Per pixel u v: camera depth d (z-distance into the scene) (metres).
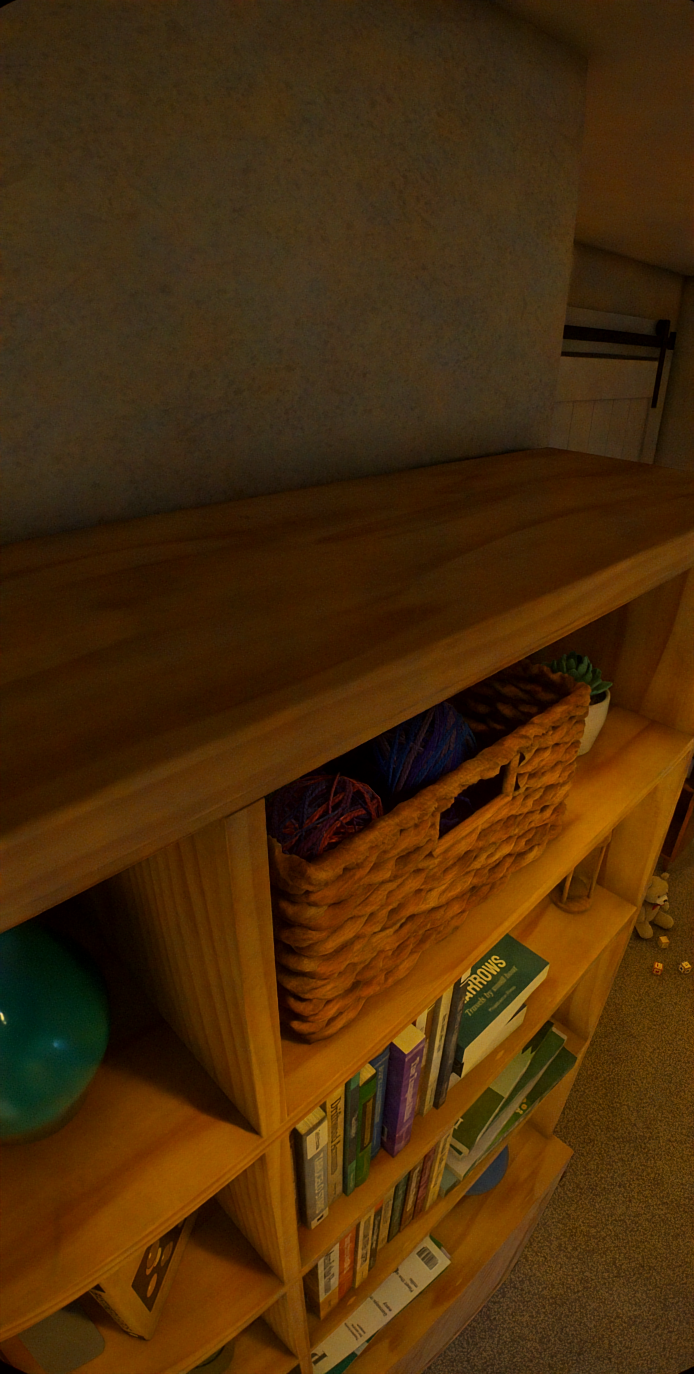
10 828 0.159
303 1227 0.511
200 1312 0.447
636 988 2.355
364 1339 0.843
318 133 0.425
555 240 0.648
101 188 0.348
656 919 2.604
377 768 0.498
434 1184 0.740
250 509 0.449
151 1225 0.297
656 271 2.201
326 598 0.301
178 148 0.367
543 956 0.771
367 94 0.438
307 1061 0.382
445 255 0.551
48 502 0.399
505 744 0.425
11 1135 0.288
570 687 0.500
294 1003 0.370
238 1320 0.444
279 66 0.386
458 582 0.324
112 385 0.400
